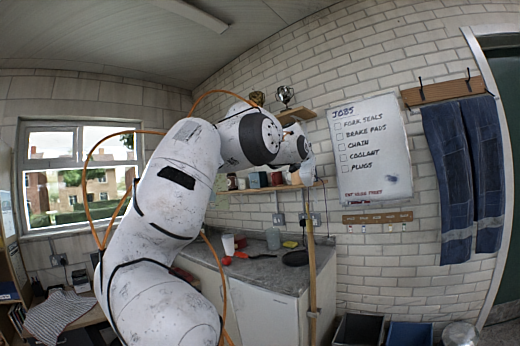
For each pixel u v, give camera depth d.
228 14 1.021
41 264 0.747
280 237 1.335
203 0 0.858
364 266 0.956
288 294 0.702
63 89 1.006
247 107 0.417
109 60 1.153
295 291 0.680
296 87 1.209
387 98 0.821
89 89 1.195
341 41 0.953
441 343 0.378
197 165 0.250
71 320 0.516
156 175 0.224
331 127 1.063
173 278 0.178
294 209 1.285
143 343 0.099
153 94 1.694
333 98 1.048
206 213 1.982
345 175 1.026
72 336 0.463
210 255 1.227
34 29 0.459
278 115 1.073
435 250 0.665
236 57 1.575
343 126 1.013
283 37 1.228
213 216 1.904
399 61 0.742
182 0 0.820
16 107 0.676
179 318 0.123
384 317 0.766
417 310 0.676
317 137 1.143
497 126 0.335
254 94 1.252
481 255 0.447
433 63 0.607
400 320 0.739
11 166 0.664
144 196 0.211
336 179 1.079
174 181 0.225
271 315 0.786
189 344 0.113
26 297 0.475
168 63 1.458
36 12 0.364
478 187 0.435
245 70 1.505
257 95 1.250
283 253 1.112
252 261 1.058
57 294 0.671
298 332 0.689
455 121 0.499
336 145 1.052
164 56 1.345
